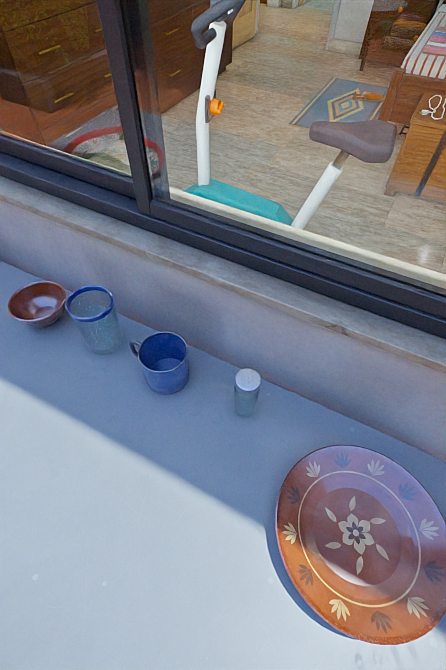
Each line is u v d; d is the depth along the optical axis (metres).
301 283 0.574
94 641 0.444
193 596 0.470
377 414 0.665
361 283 0.528
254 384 0.546
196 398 0.638
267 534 0.513
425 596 0.457
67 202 0.710
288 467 0.569
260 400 0.638
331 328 0.549
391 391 0.602
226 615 0.459
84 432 0.598
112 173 0.655
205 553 0.498
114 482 0.552
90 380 0.657
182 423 0.610
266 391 0.649
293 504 0.518
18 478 0.554
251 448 0.586
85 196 0.674
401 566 0.488
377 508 0.531
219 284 0.599
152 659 0.435
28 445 0.584
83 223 0.672
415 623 0.437
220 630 0.451
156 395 0.640
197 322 0.732
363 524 0.518
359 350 0.569
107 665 0.431
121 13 0.431
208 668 0.431
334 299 0.567
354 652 0.441
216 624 0.454
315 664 0.434
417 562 0.486
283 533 0.490
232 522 0.521
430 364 0.508
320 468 0.549
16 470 0.561
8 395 0.637
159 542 0.505
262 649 0.441
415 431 0.648
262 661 0.435
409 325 0.533
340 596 0.461
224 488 0.549
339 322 0.539
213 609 0.463
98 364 0.677
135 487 0.548
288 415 0.622
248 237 0.566
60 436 0.594
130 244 0.640
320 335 0.586
